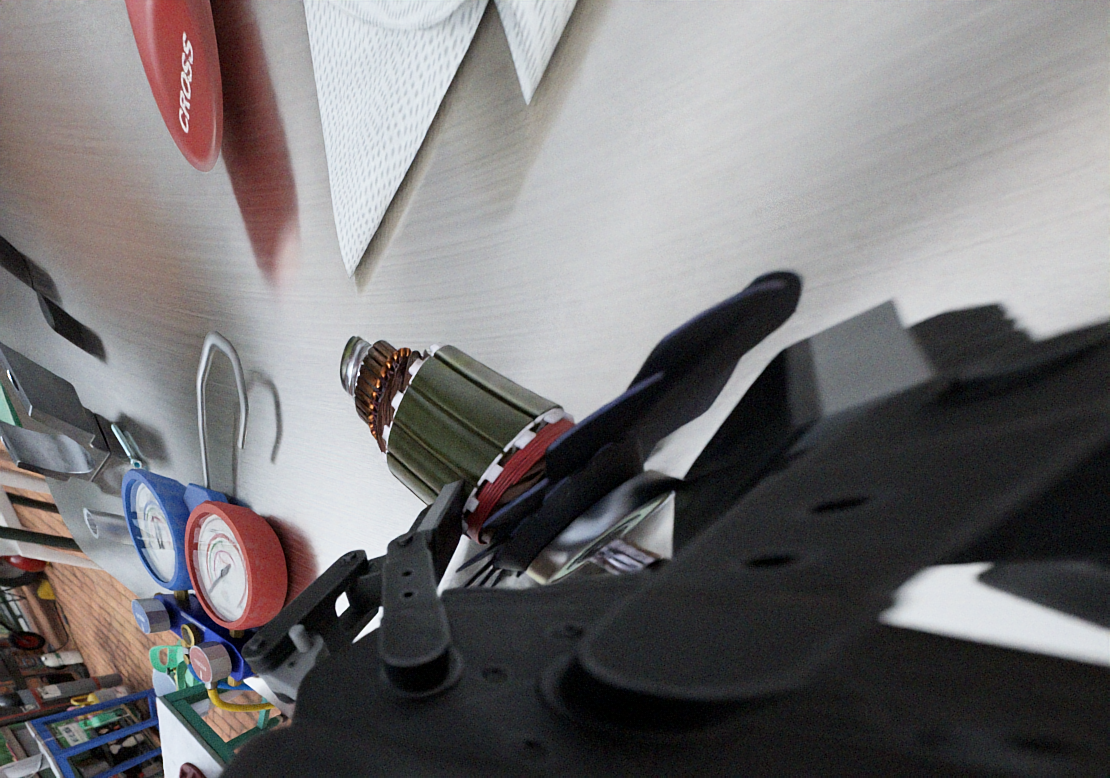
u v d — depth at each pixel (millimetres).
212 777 622
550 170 109
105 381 285
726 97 96
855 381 57
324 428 168
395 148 123
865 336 63
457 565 147
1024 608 93
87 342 281
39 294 269
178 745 699
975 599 94
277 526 213
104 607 2528
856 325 65
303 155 146
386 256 135
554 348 113
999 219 86
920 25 87
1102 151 83
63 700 3837
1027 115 84
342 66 132
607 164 104
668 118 99
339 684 56
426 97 118
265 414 190
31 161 247
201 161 153
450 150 120
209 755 591
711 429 101
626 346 105
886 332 61
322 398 164
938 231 88
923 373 53
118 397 282
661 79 99
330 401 162
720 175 96
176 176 184
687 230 99
